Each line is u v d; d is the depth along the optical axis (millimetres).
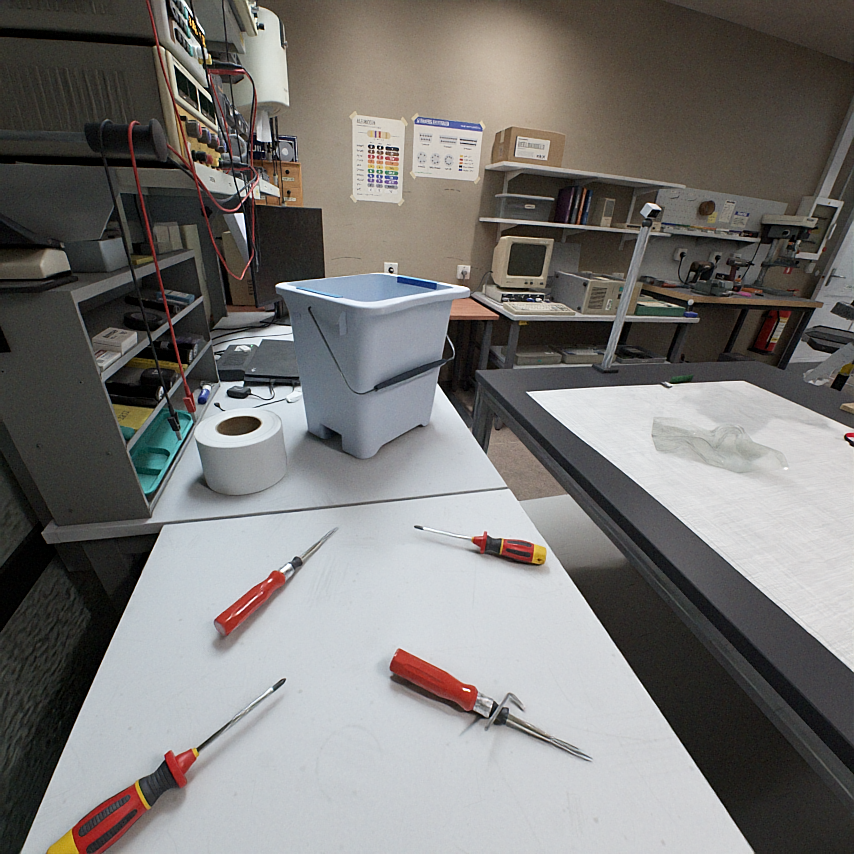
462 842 319
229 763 357
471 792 350
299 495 713
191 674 426
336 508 688
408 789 350
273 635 475
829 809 691
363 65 1963
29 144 451
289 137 2039
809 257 3095
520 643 485
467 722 403
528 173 2378
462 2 1921
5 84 419
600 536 1347
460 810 338
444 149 2238
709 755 776
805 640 435
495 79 2123
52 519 616
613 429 883
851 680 393
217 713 394
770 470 765
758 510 648
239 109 1527
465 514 694
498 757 376
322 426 875
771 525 615
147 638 458
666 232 2630
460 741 387
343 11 1838
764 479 734
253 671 435
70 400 517
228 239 1905
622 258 2837
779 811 691
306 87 1954
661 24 2157
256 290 1457
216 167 635
